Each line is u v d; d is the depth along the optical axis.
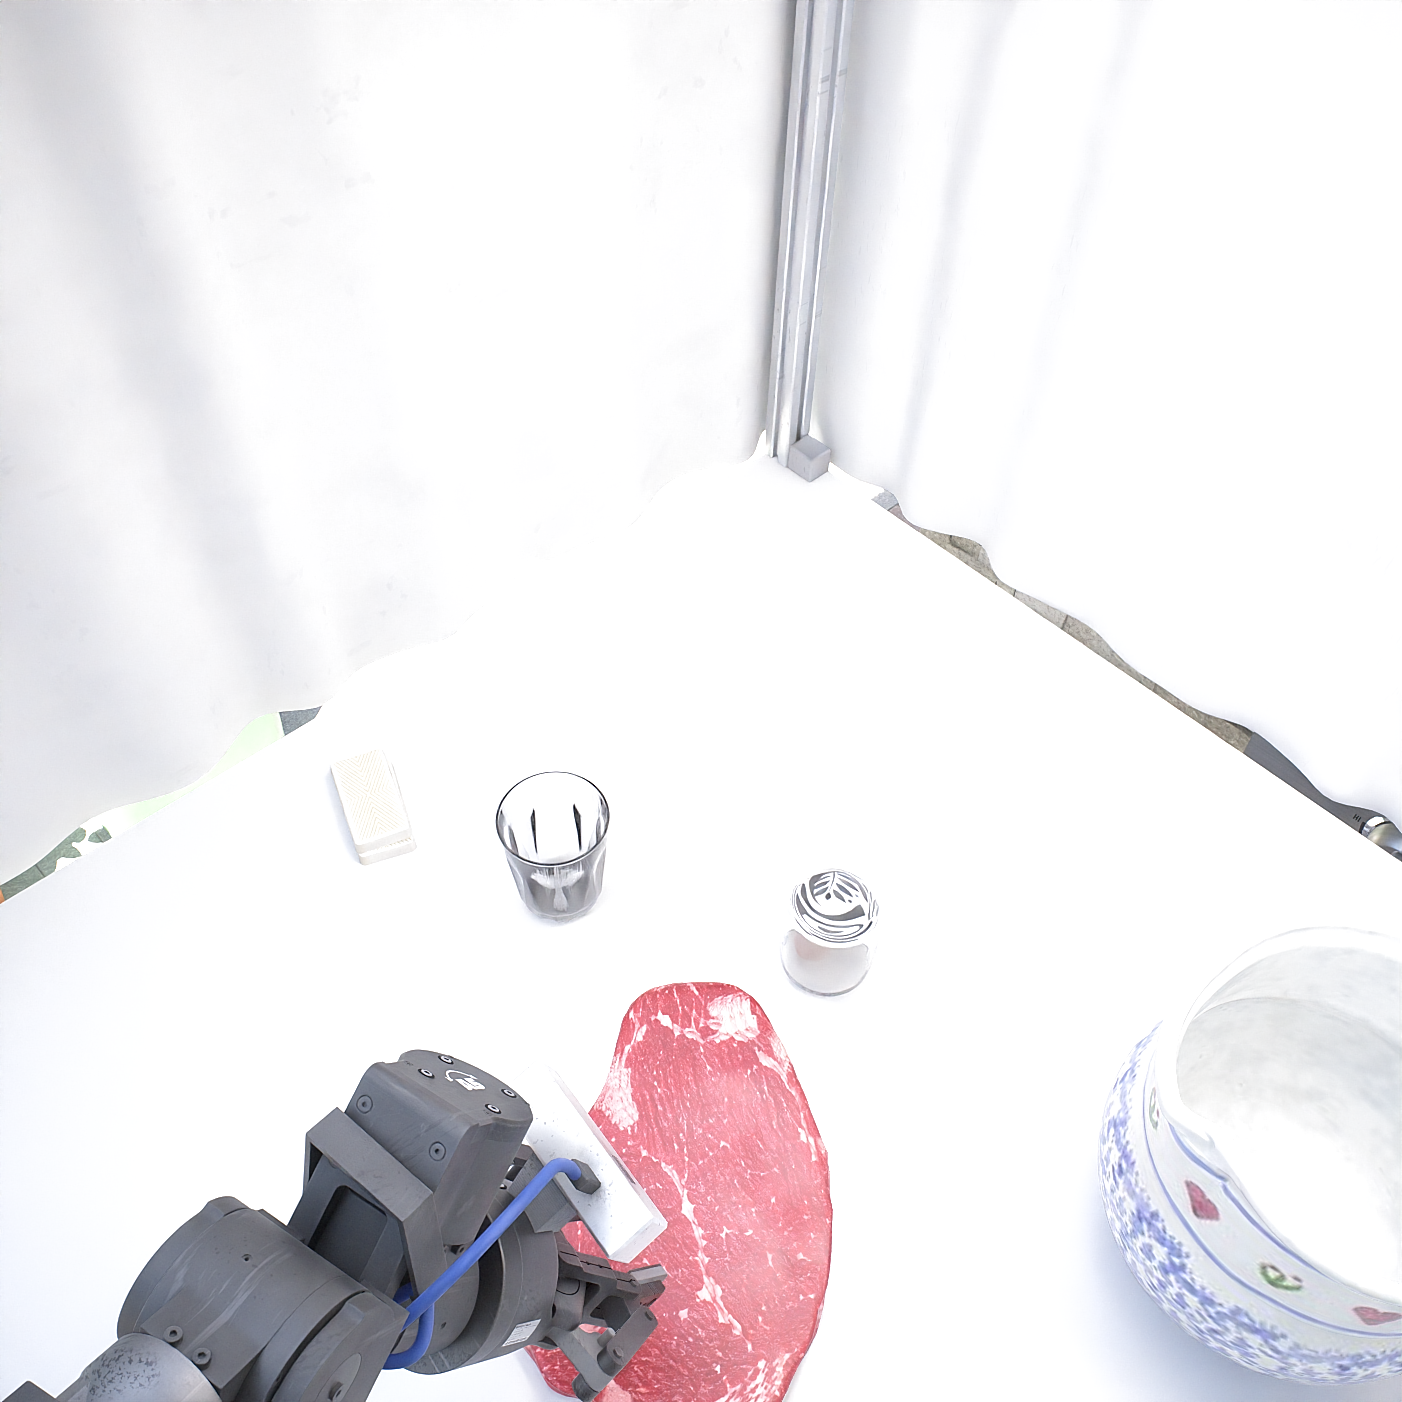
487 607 2.335
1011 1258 0.746
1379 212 0.721
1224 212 0.798
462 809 0.942
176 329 0.737
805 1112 0.784
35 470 0.725
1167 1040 0.617
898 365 1.080
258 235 0.743
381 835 0.904
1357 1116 0.758
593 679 1.026
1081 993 0.856
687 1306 0.709
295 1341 0.403
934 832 0.937
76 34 0.612
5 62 0.610
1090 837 0.937
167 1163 0.772
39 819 0.889
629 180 0.908
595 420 1.032
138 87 0.642
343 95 0.716
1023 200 0.901
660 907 0.892
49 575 0.773
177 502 0.825
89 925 0.874
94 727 0.872
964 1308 0.728
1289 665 0.945
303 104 0.708
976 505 1.110
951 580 1.106
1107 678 1.037
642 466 1.113
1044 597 1.087
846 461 1.184
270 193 0.732
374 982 0.851
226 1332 0.403
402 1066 0.493
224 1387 0.388
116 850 0.914
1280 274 0.785
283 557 0.887
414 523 0.950
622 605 1.079
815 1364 0.708
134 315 0.725
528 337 0.937
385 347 0.837
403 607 1.006
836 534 1.141
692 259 1.019
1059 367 0.942
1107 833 0.940
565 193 0.878
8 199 0.642
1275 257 0.783
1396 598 0.847
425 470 0.925
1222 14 0.728
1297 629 0.922
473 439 0.955
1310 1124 0.780
